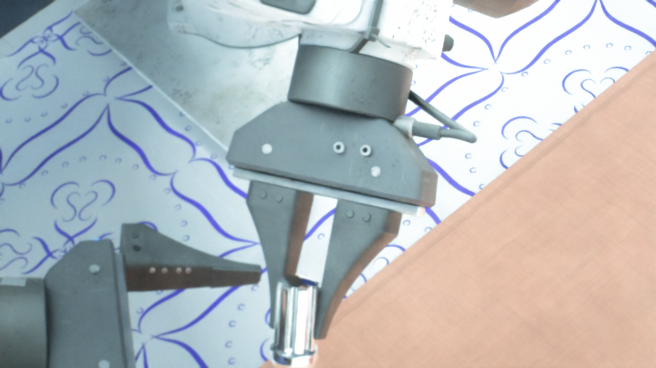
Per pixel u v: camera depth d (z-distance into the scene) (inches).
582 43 52.47
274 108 32.92
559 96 50.93
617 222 47.04
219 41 54.13
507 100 51.09
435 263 46.80
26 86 54.52
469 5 37.67
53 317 30.26
